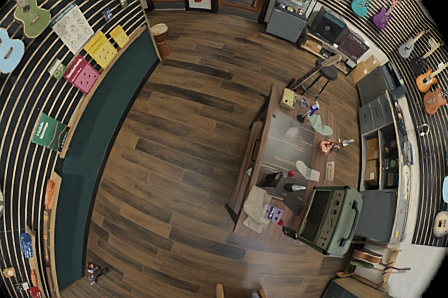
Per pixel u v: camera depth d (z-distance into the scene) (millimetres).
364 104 1684
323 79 1894
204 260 1265
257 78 1800
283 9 1498
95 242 1223
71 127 788
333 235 405
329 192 567
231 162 1523
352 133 1673
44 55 374
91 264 1081
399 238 493
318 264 1219
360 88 1788
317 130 811
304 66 1933
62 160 830
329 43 1635
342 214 421
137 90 1638
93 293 969
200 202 1418
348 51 1529
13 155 324
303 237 587
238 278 1211
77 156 1010
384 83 1141
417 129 648
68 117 793
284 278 1194
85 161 1133
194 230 1346
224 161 1523
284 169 753
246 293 1151
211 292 1155
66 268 744
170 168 1490
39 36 254
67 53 553
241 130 1610
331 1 1041
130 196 1401
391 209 731
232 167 1511
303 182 737
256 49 1959
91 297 933
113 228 1296
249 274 1223
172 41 1968
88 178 1216
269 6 1744
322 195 611
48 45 360
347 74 1919
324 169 758
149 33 1331
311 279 1162
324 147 722
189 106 1665
